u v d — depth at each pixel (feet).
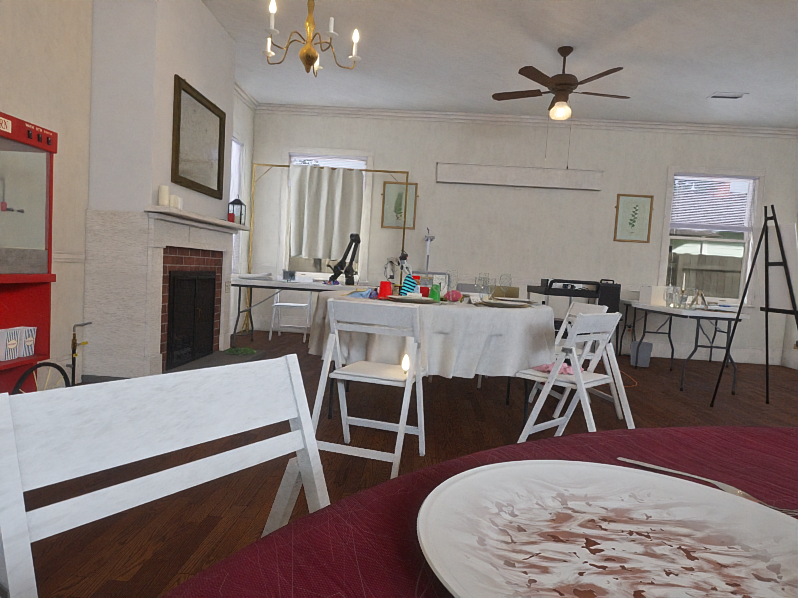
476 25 14.734
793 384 18.245
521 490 1.342
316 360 17.255
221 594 0.886
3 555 1.676
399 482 1.411
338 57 17.578
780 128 22.098
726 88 18.212
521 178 22.658
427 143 23.135
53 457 1.871
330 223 22.422
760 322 22.901
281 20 15.153
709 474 1.680
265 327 23.965
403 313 7.884
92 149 12.319
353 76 19.239
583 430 11.020
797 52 15.182
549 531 1.183
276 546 1.052
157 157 12.481
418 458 8.772
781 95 18.546
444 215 23.292
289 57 17.833
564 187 22.592
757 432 2.137
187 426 2.314
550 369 9.253
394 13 14.333
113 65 12.172
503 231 23.208
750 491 1.559
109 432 2.046
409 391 7.723
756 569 1.075
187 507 6.555
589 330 8.768
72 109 11.660
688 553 1.124
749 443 2.016
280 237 23.671
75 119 11.778
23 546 1.717
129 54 12.138
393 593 0.951
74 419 1.961
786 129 22.088
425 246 23.419
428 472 1.494
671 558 1.098
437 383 14.818
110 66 12.177
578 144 22.817
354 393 13.039
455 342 9.153
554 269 23.200
